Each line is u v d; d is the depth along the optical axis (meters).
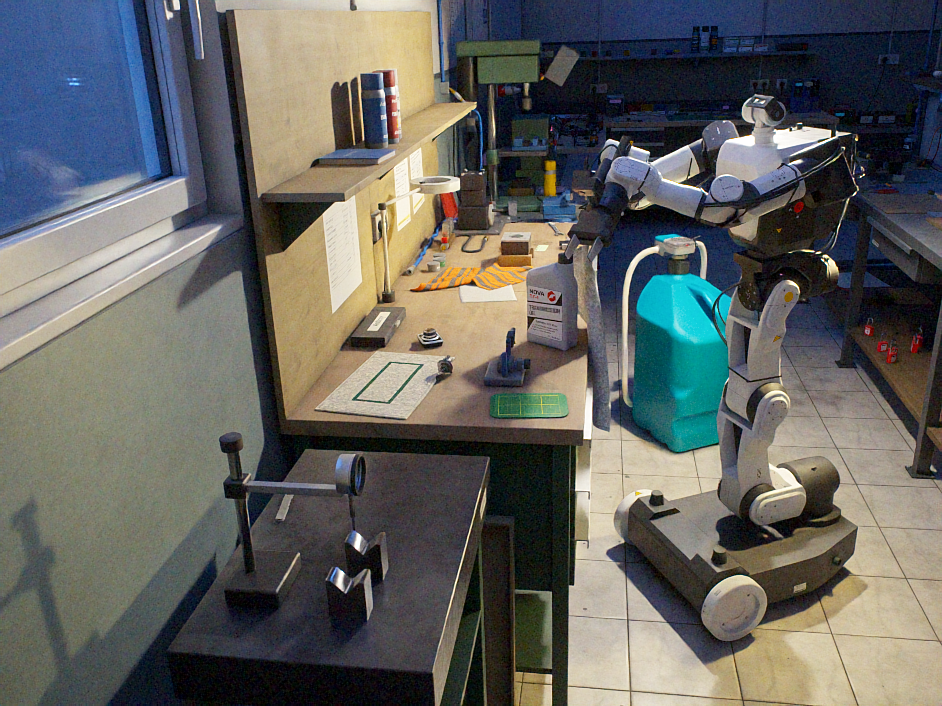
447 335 2.440
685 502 2.917
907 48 7.216
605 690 2.348
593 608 2.674
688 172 2.507
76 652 1.240
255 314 1.860
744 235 2.360
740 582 2.452
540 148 4.111
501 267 3.068
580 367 2.184
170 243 1.562
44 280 1.269
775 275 2.418
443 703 1.579
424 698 1.199
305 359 2.078
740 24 7.339
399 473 1.704
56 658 1.194
